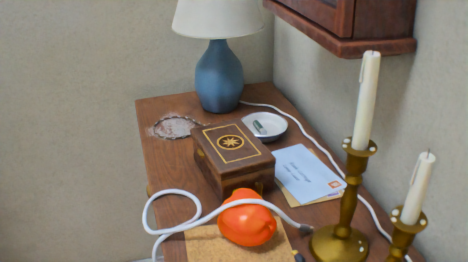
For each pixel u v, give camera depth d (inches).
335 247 22.48
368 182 29.45
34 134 41.27
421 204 16.12
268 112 38.48
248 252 23.18
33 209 45.61
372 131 28.06
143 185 48.46
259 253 23.09
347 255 22.09
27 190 44.17
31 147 41.85
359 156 19.04
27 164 42.64
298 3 24.77
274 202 27.33
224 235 23.63
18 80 37.96
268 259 22.66
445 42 19.33
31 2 34.77
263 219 22.20
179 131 35.59
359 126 18.92
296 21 24.82
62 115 41.29
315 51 34.96
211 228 24.99
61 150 43.15
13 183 43.18
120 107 42.88
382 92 26.12
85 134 43.13
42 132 41.46
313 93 36.75
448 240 20.86
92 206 47.84
